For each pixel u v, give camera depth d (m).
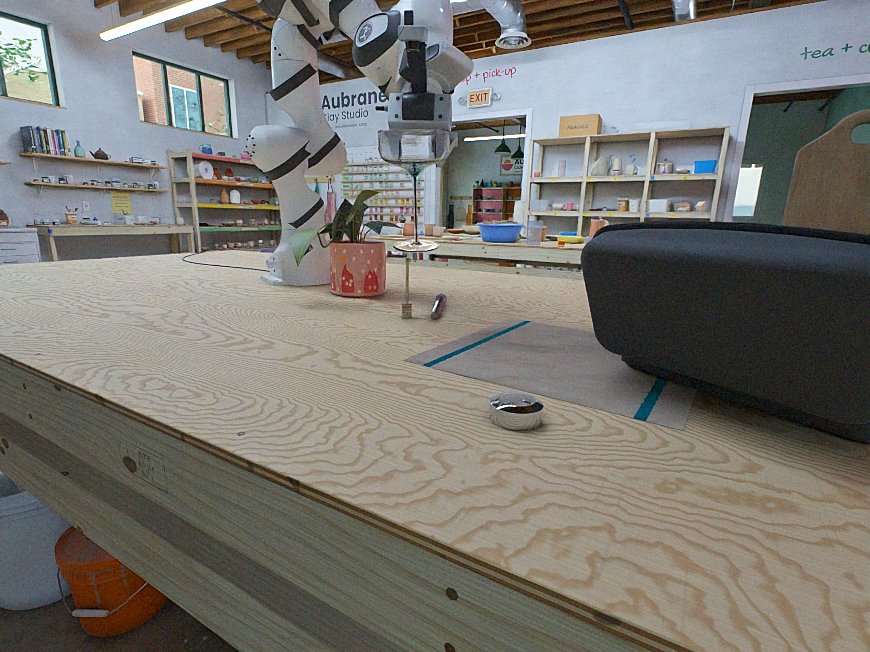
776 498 0.305
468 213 12.863
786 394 0.373
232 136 7.162
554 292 1.136
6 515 1.163
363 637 0.422
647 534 0.267
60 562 1.105
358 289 1.009
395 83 0.793
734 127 4.410
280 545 0.347
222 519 0.384
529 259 3.061
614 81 4.851
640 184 4.917
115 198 5.742
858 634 0.205
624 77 4.797
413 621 0.289
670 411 0.439
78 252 5.479
